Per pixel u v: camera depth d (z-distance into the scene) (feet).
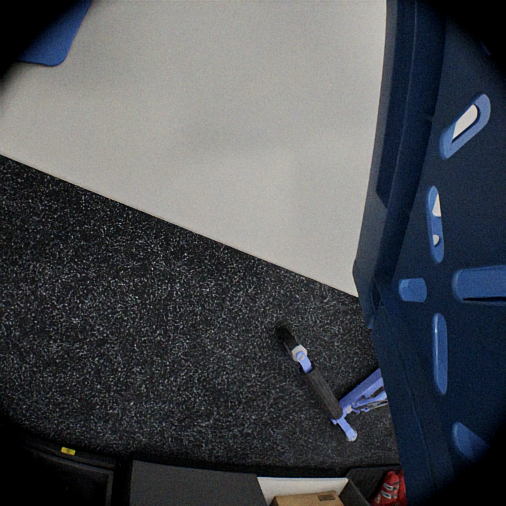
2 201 2.461
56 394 2.897
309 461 4.214
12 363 2.697
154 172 0.678
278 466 4.036
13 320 2.652
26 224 2.571
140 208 0.682
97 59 0.593
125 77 0.620
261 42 0.701
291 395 3.864
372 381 3.964
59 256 2.719
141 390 3.200
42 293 2.715
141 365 3.155
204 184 0.719
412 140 0.179
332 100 0.789
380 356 0.226
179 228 3.049
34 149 0.585
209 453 3.624
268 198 0.777
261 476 3.712
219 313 3.345
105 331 2.975
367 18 0.781
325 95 0.780
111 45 0.596
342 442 4.362
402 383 0.177
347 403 3.862
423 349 0.175
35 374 2.795
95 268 2.849
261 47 0.704
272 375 3.712
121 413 3.166
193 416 3.459
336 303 3.839
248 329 3.495
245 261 3.341
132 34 0.606
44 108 0.576
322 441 4.215
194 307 3.240
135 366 3.135
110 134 0.633
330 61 0.768
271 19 0.698
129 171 0.660
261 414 3.766
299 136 0.776
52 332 2.799
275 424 3.869
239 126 0.722
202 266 3.193
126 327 3.039
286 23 0.712
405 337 0.196
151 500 2.512
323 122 0.791
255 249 0.789
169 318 3.171
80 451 2.866
